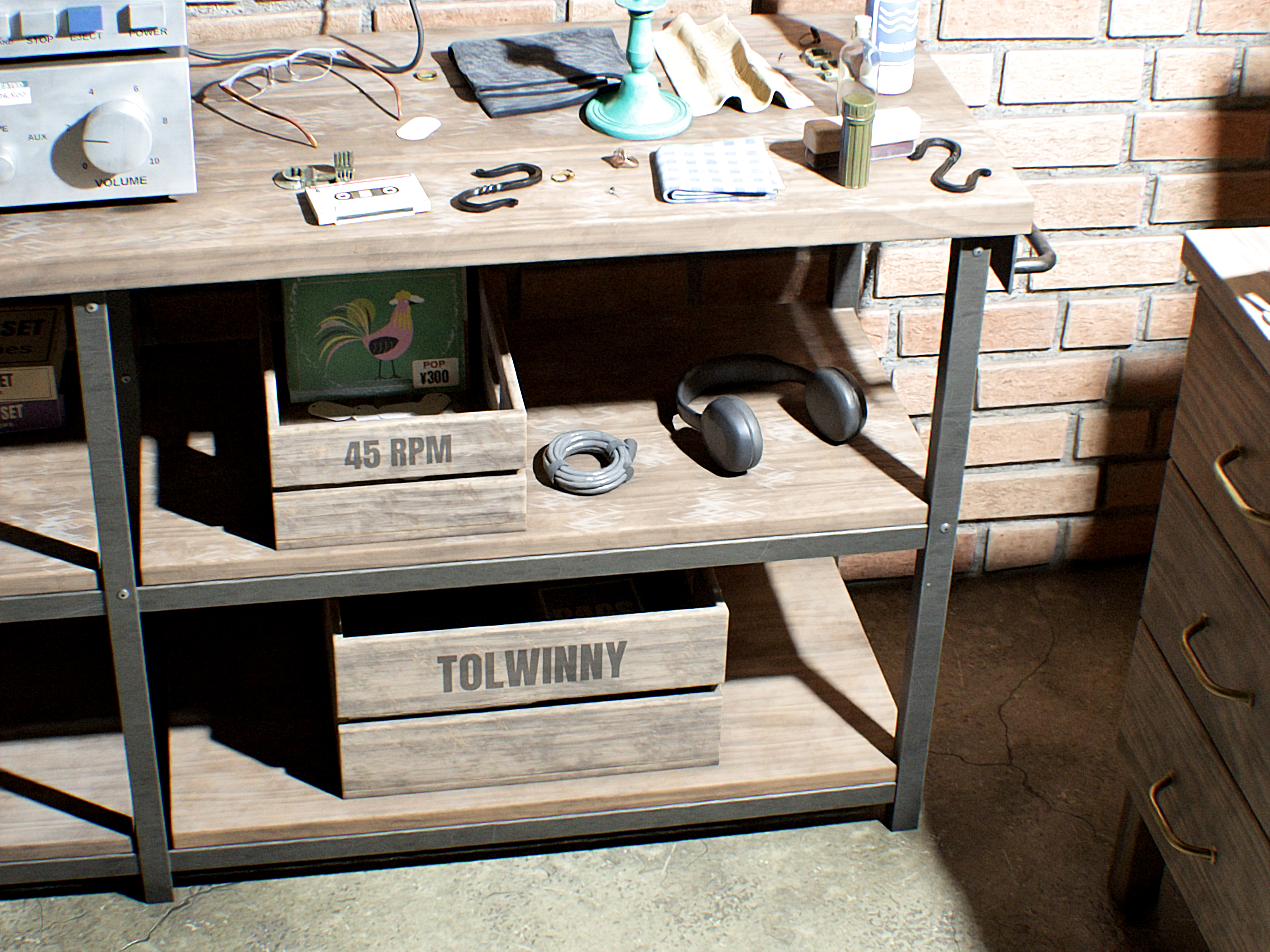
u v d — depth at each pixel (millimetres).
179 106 1948
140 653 2180
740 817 2435
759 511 2242
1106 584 2880
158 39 1917
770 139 2155
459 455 2142
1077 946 2340
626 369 2459
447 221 1991
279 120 2159
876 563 2847
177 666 2543
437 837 2375
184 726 2456
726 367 2421
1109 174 2614
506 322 2537
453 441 2133
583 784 2400
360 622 2604
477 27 2360
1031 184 2594
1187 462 2081
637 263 2563
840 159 2063
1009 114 2550
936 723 2642
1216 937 2075
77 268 1930
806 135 2093
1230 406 1977
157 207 2002
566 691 2341
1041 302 2682
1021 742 2616
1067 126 2559
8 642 2567
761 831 2480
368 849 2367
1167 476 2131
